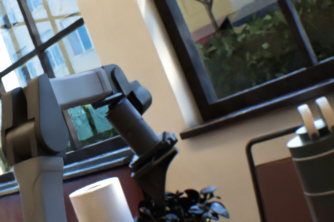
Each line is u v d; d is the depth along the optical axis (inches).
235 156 62.82
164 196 38.03
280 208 50.07
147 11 72.06
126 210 43.83
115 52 76.71
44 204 26.95
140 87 39.64
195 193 37.46
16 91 31.08
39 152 27.69
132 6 72.21
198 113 70.71
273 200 50.90
